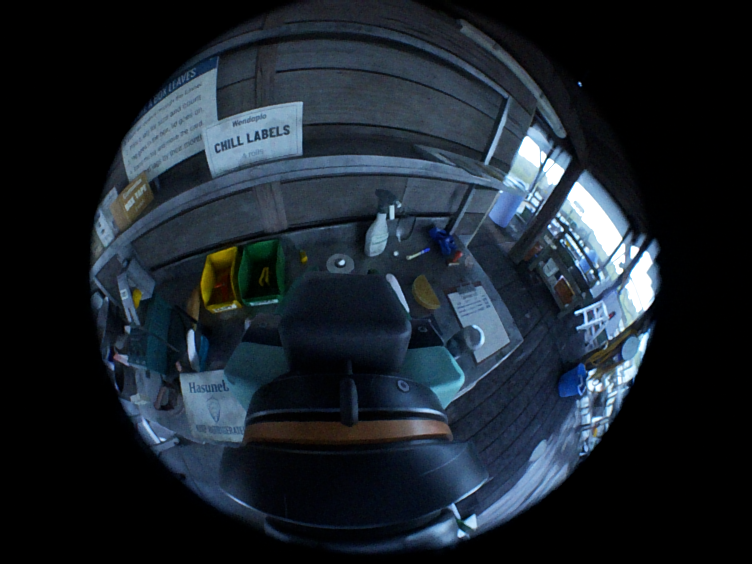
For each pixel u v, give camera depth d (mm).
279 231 618
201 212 401
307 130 373
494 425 918
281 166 207
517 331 575
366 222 691
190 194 158
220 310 454
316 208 609
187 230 410
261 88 208
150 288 197
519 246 2112
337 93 305
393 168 273
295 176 229
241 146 199
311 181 516
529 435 746
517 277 2100
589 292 1799
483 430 902
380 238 637
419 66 255
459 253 676
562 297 1685
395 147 380
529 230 1883
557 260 1726
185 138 168
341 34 134
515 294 1887
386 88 319
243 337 52
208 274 466
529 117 388
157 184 200
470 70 215
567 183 1050
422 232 849
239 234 551
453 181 697
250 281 549
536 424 810
